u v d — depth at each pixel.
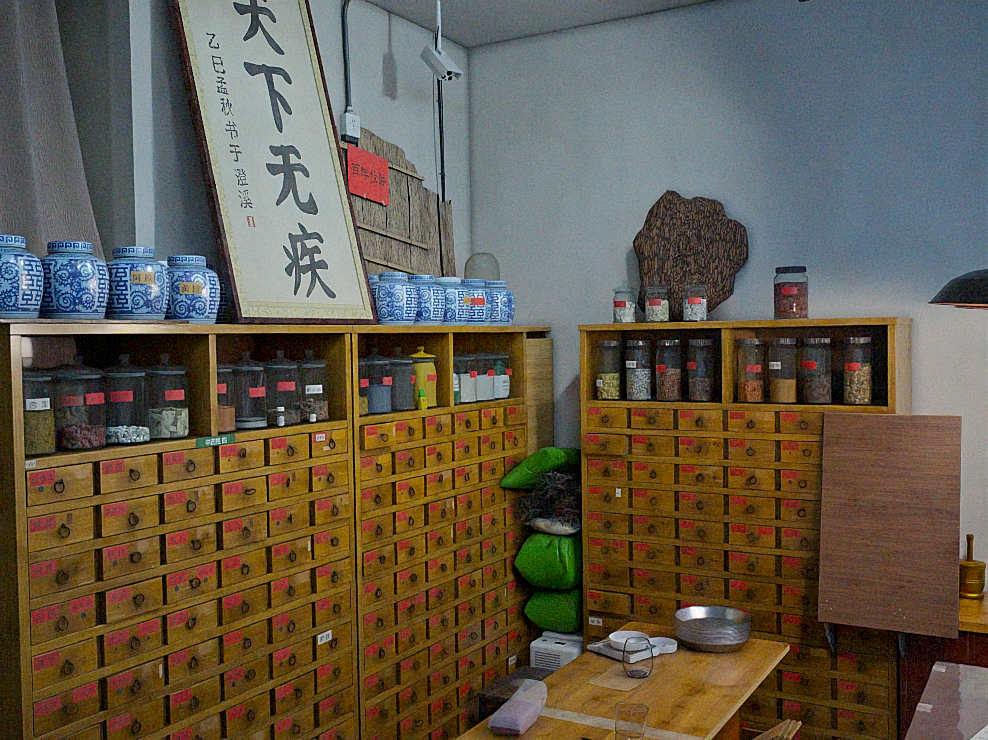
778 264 4.016
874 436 3.439
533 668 4.112
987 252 3.627
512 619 4.227
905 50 3.744
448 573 3.790
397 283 3.563
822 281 3.930
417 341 3.870
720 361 4.137
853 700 3.542
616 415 3.973
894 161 3.778
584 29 4.417
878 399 3.823
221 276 3.360
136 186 3.053
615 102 4.354
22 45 2.992
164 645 2.606
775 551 3.666
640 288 4.167
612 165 4.372
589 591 4.039
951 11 3.659
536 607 4.247
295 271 3.244
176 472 2.634
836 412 3.537
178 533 2.635
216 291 2.796
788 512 3.632
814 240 3.940
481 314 4.044
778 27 3.982
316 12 3.781
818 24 3.902
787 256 3.997
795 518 3.620
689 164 4.192
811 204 3.941
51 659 2.311
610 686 2.763
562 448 4.220
